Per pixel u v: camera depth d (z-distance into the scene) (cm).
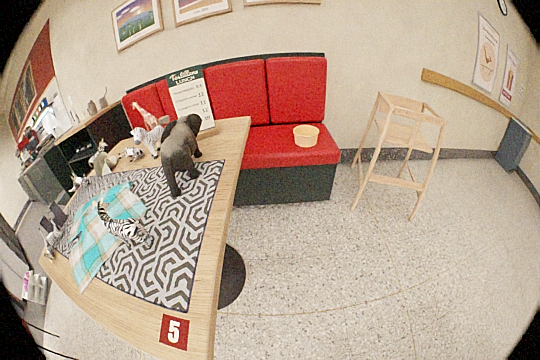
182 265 21.3
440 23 58.6
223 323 65.0
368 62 95.9
